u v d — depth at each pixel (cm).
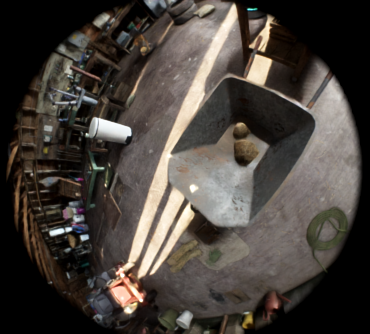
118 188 232.4
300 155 39.6
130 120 199.4
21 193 221.0
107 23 145.0
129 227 206.3
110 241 266.0
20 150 179.1
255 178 67.4
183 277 143.3
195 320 125.3
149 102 173.4
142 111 181.8
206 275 124.5
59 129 255.8
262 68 88.7
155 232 168.5
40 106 174.3
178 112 144.4
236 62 102.4
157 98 164.3
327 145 63.9
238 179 74.5
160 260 166.3
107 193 248.8
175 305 154.3
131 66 214.3
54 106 203.9
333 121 58.4
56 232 464.7
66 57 153.5
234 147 79.6
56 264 534.3
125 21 174.0
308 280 61.2
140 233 188.6
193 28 128.3
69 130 257.9
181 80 141.7
